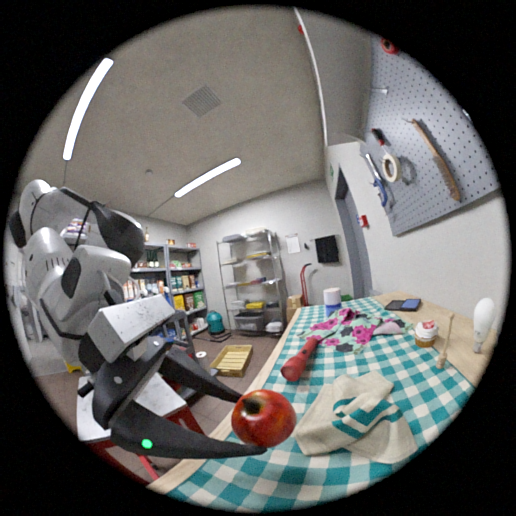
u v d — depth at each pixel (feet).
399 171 1.055
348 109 1.337
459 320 0.395
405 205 1.313
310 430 0.316
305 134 4.319
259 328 7.781
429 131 0.371
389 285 2.370
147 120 2.402
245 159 5.613
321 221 7.735
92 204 0.425
